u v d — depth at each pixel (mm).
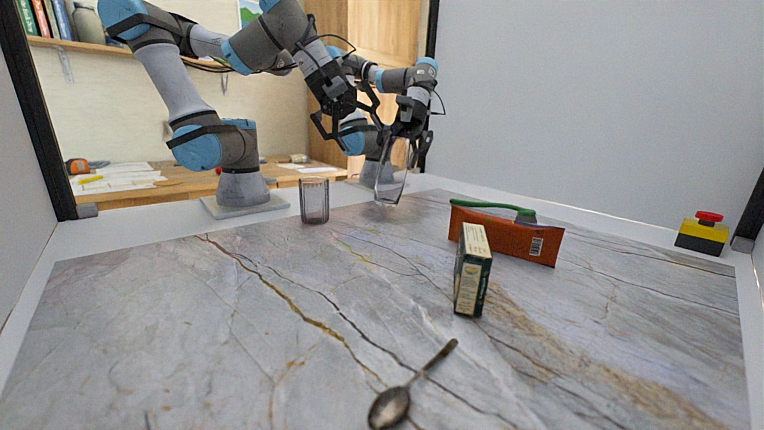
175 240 533
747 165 626
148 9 509
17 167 451
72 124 1467
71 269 425
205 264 457
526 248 500
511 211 810
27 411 229
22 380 254
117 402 239
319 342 312
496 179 1068
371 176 1000
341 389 260
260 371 274
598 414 249
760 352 334
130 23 490
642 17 709
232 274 433
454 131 1170
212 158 555
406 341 320
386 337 324
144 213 666
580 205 877
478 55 1040
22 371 262
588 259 540
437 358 291
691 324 372
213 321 335
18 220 413
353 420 234
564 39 837
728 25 613
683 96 679
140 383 256
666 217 737
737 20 603
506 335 337
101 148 1558
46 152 564
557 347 322
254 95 1983
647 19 703
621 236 672
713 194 670
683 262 547
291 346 305
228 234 570
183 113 540
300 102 2204
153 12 519
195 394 249
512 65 957
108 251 482
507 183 1039
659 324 369
